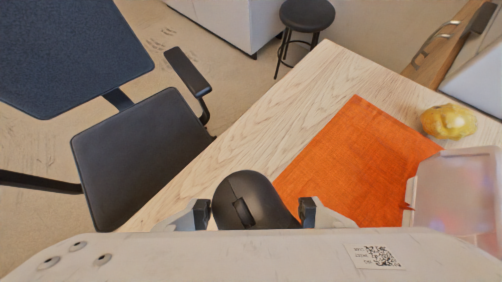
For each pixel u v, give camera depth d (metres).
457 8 0.810
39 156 1.141
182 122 0.670
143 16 1.766
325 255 0.072
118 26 0.525
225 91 1.331
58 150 1.156
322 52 0.426
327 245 0.077
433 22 0.892
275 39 1.569
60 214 0.987
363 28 1.118
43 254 0.074
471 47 0.369
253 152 0.320
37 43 0.456
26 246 0.923
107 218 0.541
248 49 1.331
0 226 0.968
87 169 0.611
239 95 1.312
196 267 0.068
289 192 0.288
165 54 0.541
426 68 0.553
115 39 0.539
